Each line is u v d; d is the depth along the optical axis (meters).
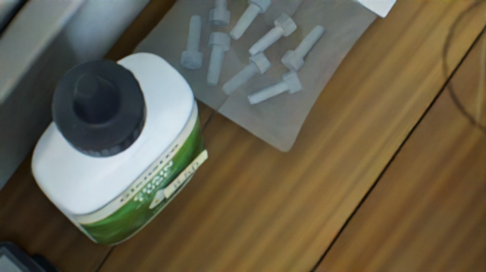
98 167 0.317
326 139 0.421
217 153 0.415
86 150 0.300
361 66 0.432
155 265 0.400
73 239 0.399
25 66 0.357
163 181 0.367
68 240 0.399
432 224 0.415
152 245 0.402
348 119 0.425
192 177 0.411
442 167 0.423
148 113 0.323
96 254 0.399
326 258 0.407
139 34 0.427
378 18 0.439
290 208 0.412
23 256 0.325
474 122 0.429
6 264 0.321
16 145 0.388
